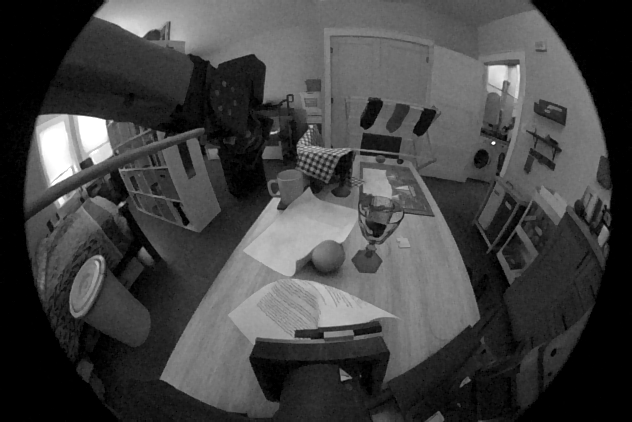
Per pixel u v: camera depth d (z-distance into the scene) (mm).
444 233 430
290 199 528
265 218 513
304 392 60
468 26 913
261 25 1970
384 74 1863
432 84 1636
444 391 100
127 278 808
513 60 571
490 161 2097
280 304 279
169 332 662
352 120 2383
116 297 441
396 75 1832
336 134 2557
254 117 189
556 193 450
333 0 1286
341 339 104
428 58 1517
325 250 329
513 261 820
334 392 60
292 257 392
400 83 1884
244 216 1699
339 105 2293
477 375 74
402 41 1492
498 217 1035
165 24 479
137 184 1486
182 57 68
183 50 773
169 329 679
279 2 1280
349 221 494
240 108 147
